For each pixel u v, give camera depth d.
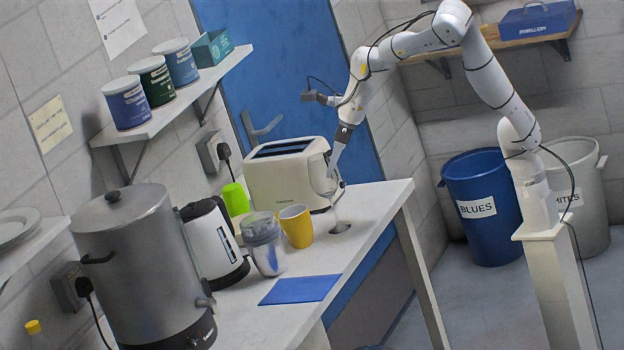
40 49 3.521
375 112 5.243
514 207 5.330
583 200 5.104
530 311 4.975
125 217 3.250
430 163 5.622
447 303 5.240
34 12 3.514
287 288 3.617
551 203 3.746
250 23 4.489
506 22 4.944
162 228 3.294
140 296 3.297
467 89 5.403
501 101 3.568
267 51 4.567
